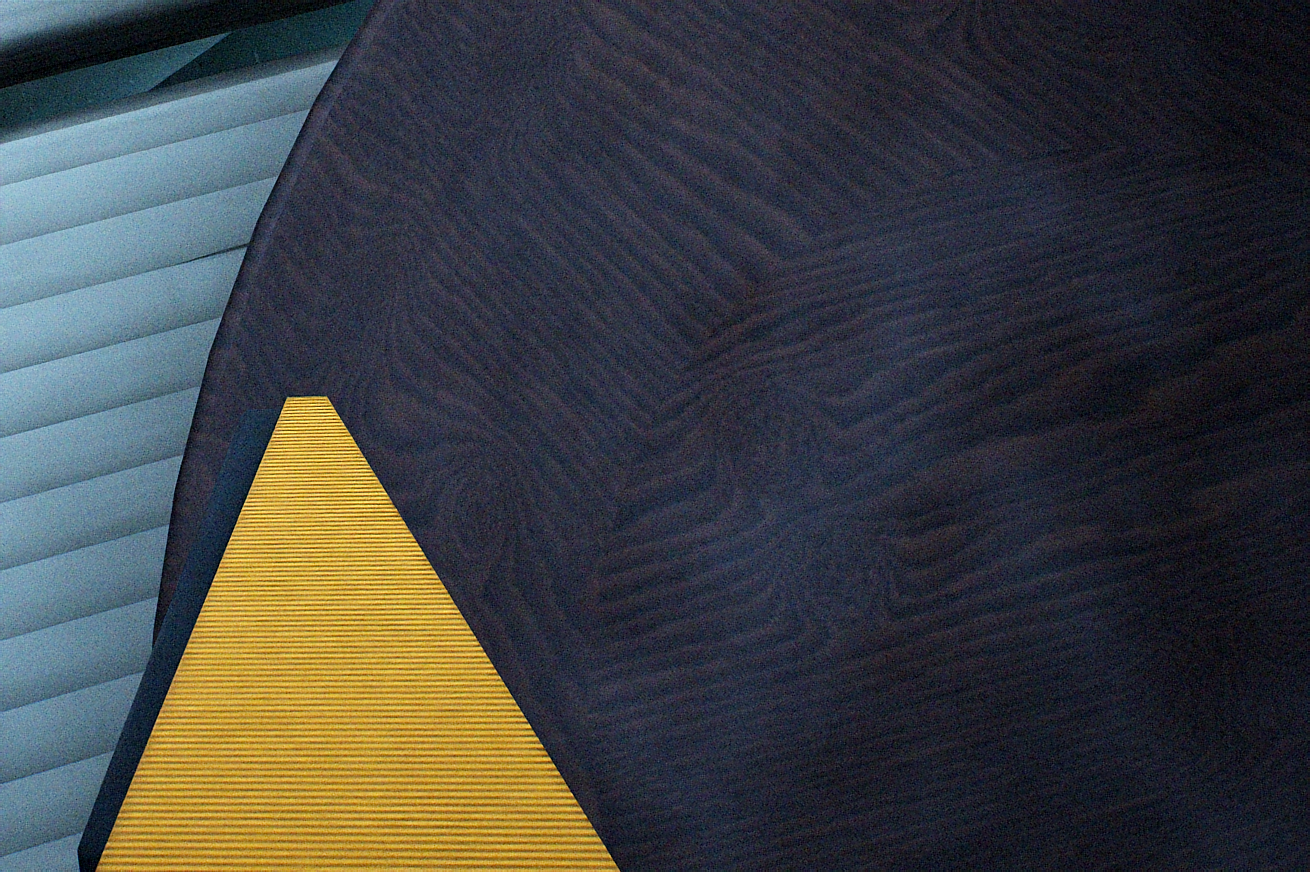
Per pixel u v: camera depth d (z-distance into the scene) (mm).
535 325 183
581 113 177
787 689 195
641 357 195
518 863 60
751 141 192
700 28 182
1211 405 204
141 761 67
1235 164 208
